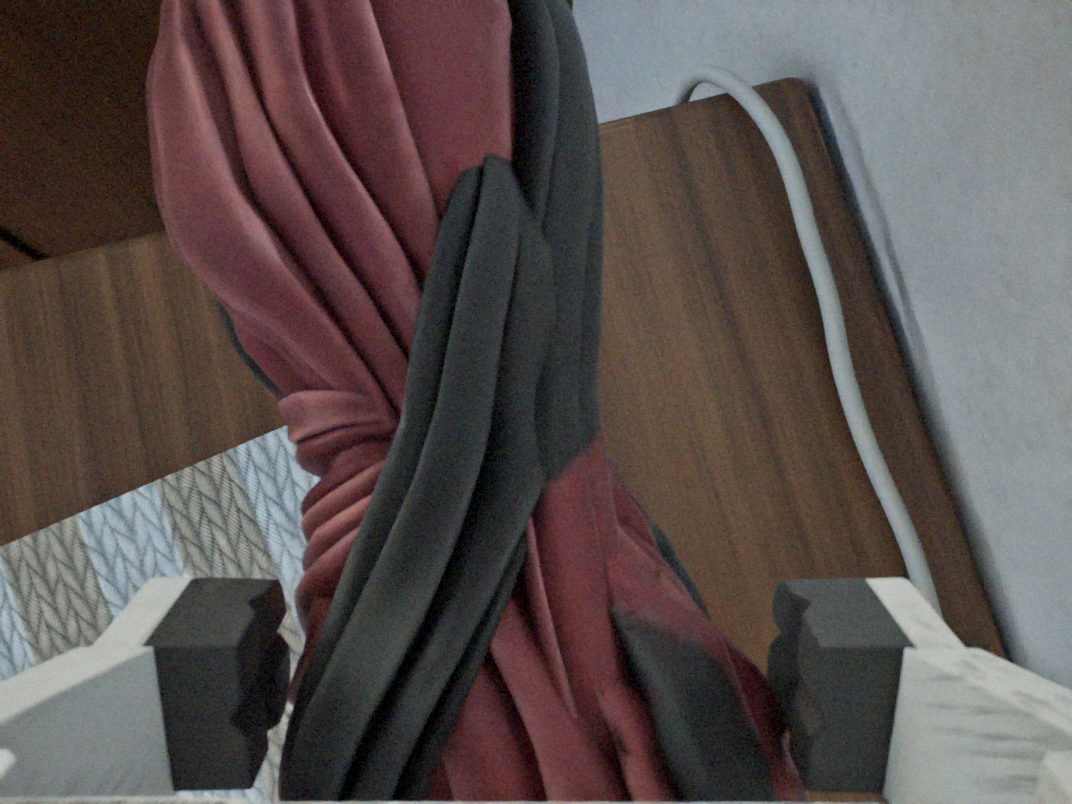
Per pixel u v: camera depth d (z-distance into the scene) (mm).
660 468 237
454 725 87
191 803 57
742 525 234
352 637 91
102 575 228
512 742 87
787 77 260
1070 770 70
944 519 234
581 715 89
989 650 228
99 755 86
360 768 88
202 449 238
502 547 92
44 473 237
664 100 417
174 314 245
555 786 84
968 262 207
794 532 234
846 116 247
